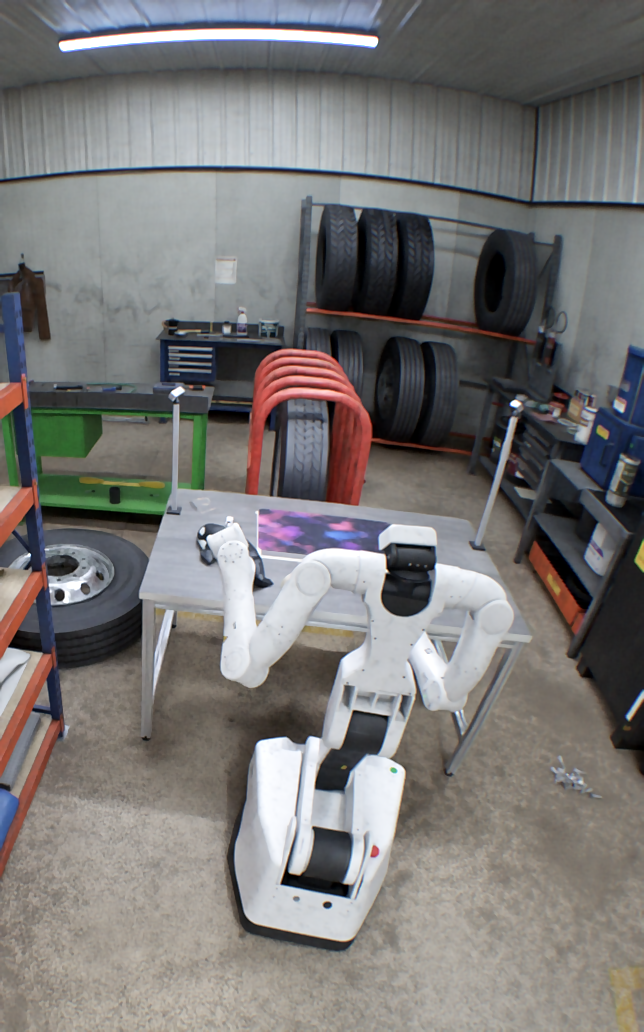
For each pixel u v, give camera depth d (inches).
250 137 172.74
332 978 61.06
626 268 103.37
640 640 78.54
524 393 150.81
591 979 51.58
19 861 79.21
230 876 75.05
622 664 83.49
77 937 69.25
